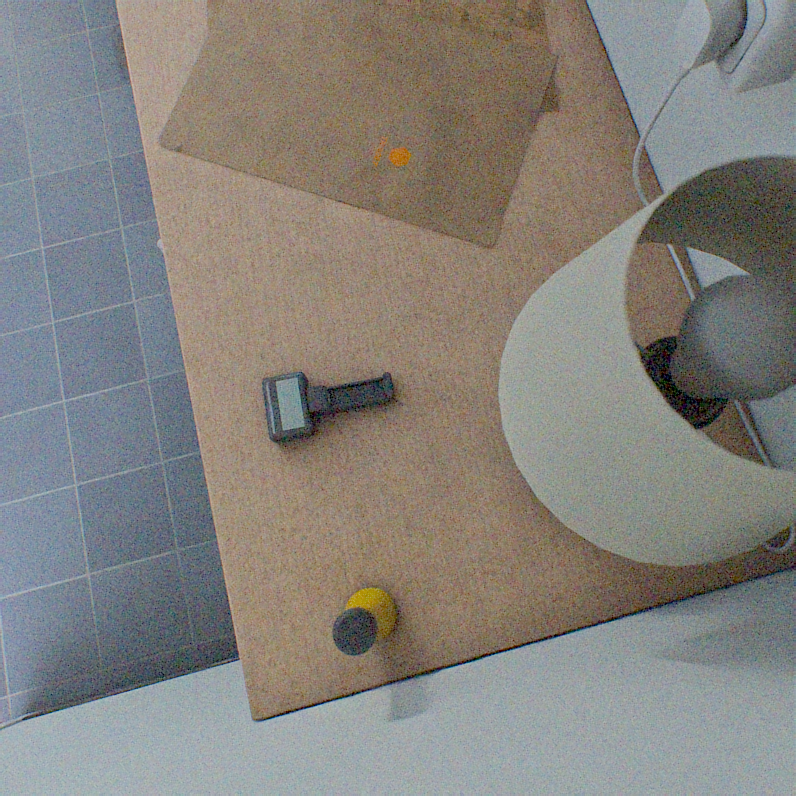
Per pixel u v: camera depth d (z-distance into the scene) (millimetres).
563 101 709
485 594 590
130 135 1746
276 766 405
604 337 296
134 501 1516
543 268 663
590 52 722
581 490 367
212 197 691
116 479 1529
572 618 584
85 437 1554
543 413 367
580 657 473
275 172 694
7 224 1692
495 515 607
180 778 444
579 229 673
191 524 1501
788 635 378
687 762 243
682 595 586
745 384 303
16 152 1741
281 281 666
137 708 964
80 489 1525
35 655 1441
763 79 458
